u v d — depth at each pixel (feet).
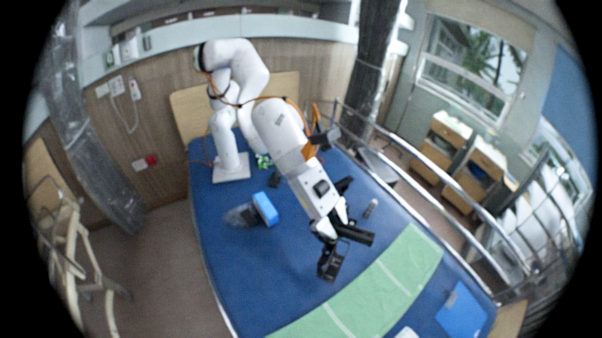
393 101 8.274
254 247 1.848
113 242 2.593
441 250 1.857
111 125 2.192
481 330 0.637
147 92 2.543
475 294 1.177
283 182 2.676
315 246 1.954
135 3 1.283
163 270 2.792
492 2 1.977
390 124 8.905
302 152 0.951
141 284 2.191
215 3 3.113
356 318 1.251
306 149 0.916
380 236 2.102
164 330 1.545
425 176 6.206
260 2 3.774
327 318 1.257
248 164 2.867
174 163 3.907
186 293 2.577
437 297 1.335
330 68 5.110
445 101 5.883
